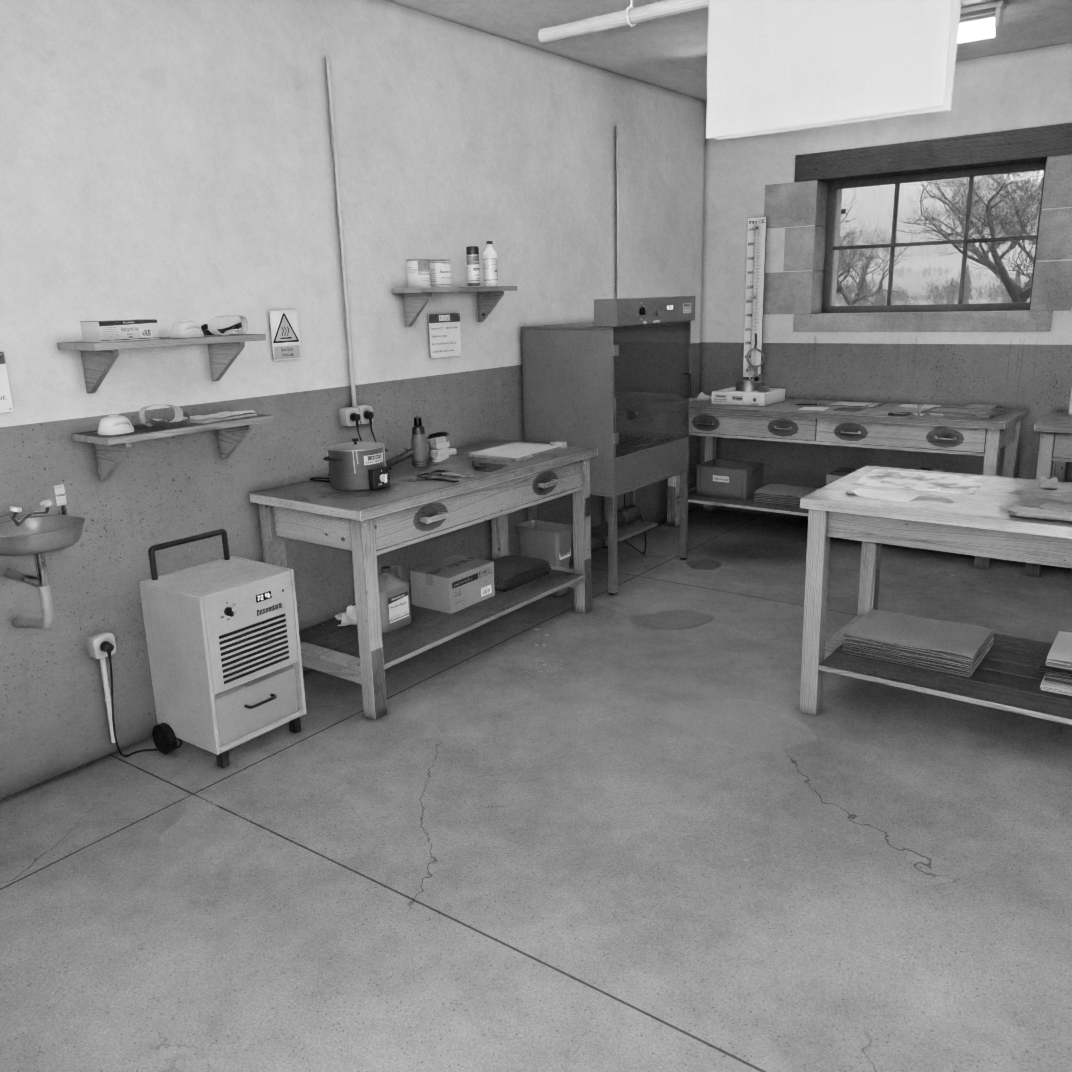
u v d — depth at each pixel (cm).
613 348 507.2
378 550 380.0
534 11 453.9
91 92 331.7
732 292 702.0
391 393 465.6
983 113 583.2
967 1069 211.9
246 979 244.5
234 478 398.0
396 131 447.2
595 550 636.7
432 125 465.7
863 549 428.7
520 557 518.2
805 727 374.3
